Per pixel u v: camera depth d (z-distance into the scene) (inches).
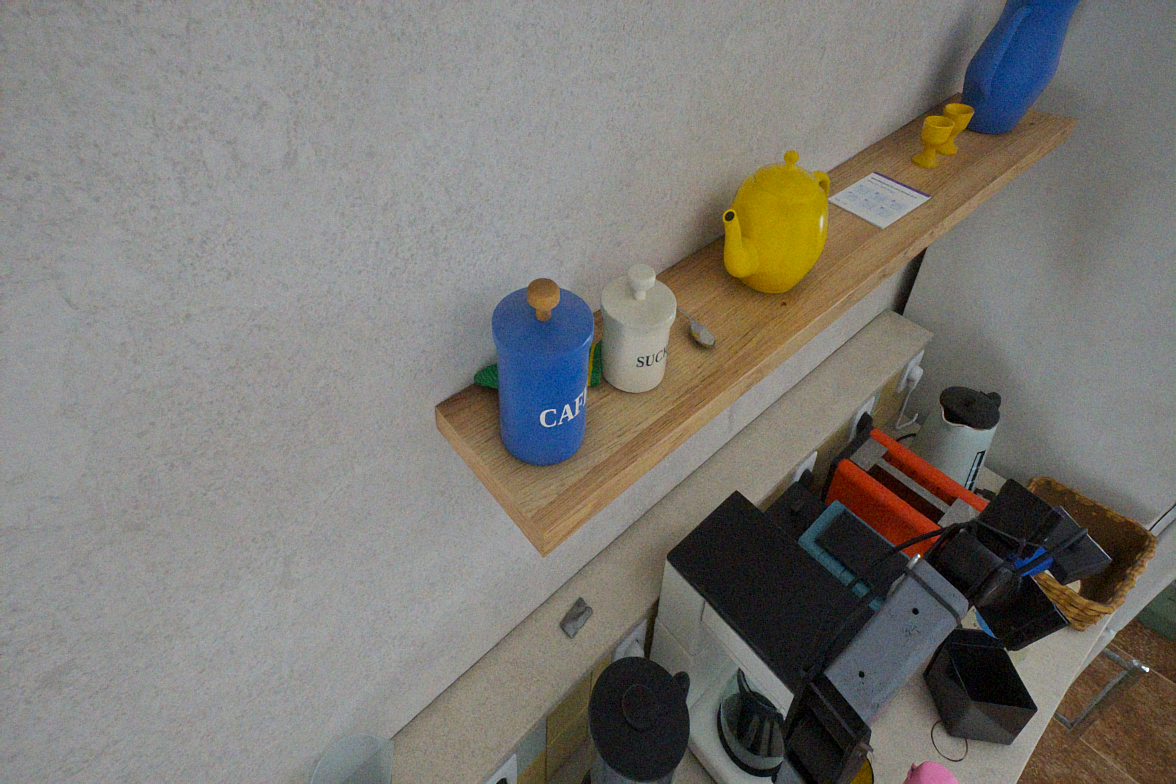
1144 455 60.08
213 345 22.09
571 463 27.93
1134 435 59.97
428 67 23.18
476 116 25.30
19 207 17.83
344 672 33.68
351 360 25.96
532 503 26.40
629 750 33.66
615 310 29.46
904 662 30.75
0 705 23.13
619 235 34.29
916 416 72.55
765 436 56.83
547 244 30.82
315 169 21.94
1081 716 73.61
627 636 44.99
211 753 29.84
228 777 31.20
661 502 51.43
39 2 16.75
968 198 45.21
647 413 30.21
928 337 67.13
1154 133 53.50
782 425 57.83
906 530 53.69
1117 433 60.64
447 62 23.59
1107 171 55.46
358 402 27.06
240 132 20.03
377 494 29.98
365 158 22.94
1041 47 48.72
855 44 42.92
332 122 21.69
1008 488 33.15
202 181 19.90
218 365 22.48
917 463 57.24
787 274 35.56
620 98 30.24
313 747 34.50
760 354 33.45
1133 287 56.69
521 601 43.15
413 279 26.37
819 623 39.10
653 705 34.57
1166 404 58.03
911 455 57.83
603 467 27.86
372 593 32.61
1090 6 53.68
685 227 38.24
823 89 42.53
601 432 29.26
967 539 31.65
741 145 38.73
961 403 60.49
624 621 44.46
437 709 40.16
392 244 25.05
